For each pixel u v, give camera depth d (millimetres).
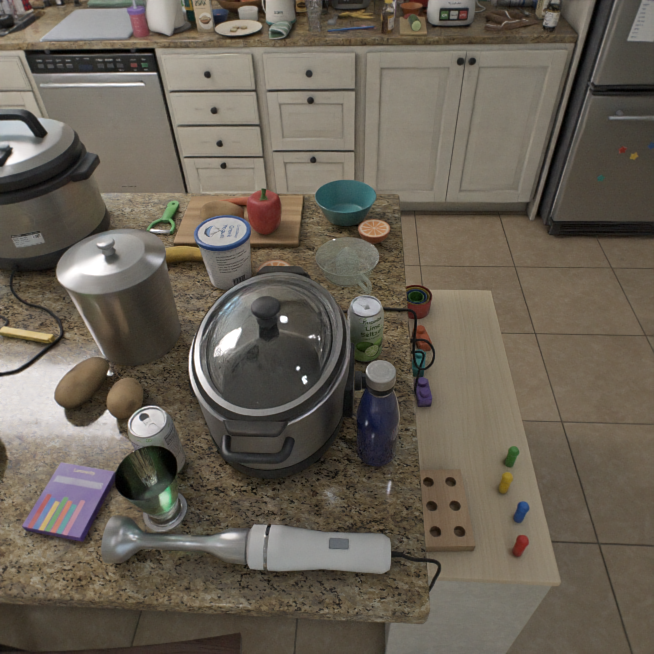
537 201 2860
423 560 765
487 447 1263
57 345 1098
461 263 2703
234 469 886
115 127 2705
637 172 2519
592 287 2548
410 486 855
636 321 2382
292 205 1409
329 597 742
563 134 2605
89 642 1544
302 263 1263
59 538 812
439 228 2920
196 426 948
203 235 1137
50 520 818
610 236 2824
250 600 742
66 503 837
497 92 2484
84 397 963
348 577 760
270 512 831
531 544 1101
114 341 999
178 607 750
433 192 2858
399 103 2544
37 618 1594
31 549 802
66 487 856
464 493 1158
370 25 2487
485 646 1360
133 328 981
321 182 2855
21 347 1097
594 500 1801
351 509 831
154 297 972
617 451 1928
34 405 991
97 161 1229
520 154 2687
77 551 797
